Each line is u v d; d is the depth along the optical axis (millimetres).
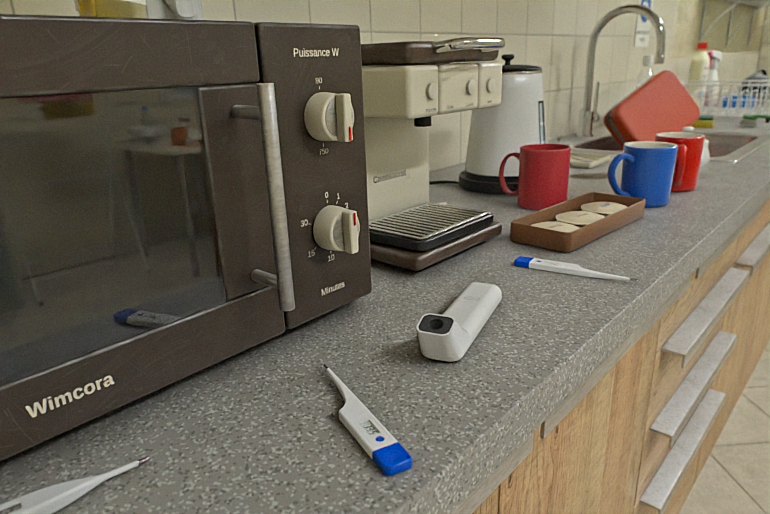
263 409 420
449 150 1340
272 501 331
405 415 407
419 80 603
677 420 937
